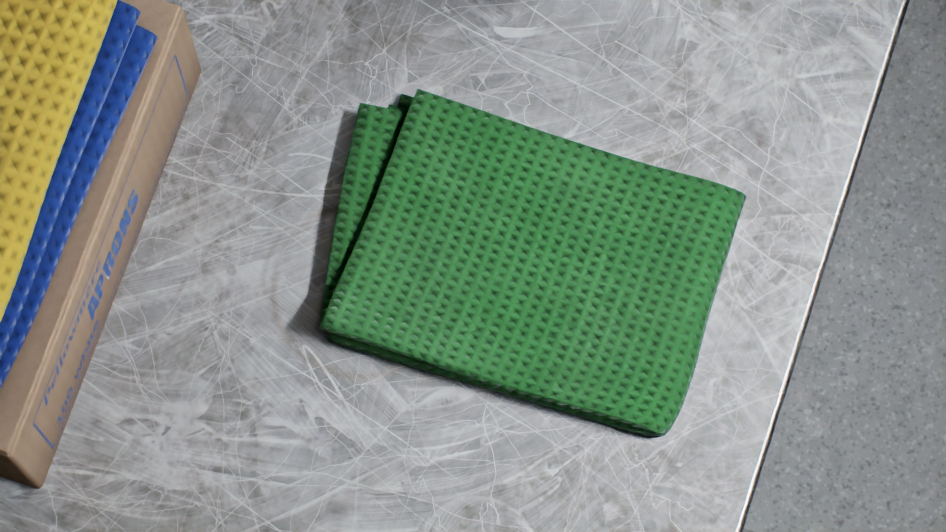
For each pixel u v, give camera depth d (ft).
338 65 3.391
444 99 3.338
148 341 3.301
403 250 3.291
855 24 3.408
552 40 3.401
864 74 3.391
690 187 3.306
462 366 3.245
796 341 3.305
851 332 6.338
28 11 2.961
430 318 3.268
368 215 3.299
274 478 3.259
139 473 3.260
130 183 3.180
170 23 3.144
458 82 3.386
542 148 3.322
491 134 3.326
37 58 2.946
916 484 6.248
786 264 3.329
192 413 3.279
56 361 3.090
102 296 3.233
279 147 3.364
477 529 3.244
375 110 3.346
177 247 3.331
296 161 3.359
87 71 2.960
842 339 6.334
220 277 3.322
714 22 3.408
